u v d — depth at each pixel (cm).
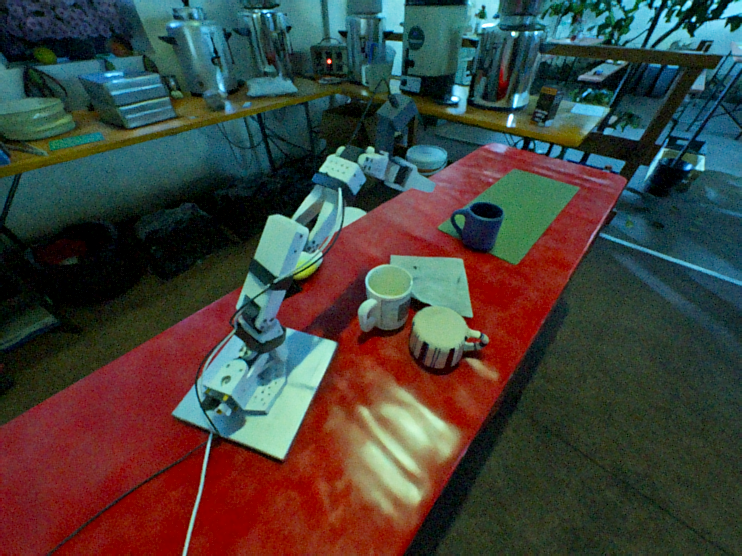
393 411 42.1
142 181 198.0
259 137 246.0
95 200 184.2
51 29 137.4
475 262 65.9
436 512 91.6
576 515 90.9
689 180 237.0
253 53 181.5
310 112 271.6
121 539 32.1
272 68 186.6
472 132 353.8
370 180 244.6
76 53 155.9
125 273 157.1
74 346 136.0
